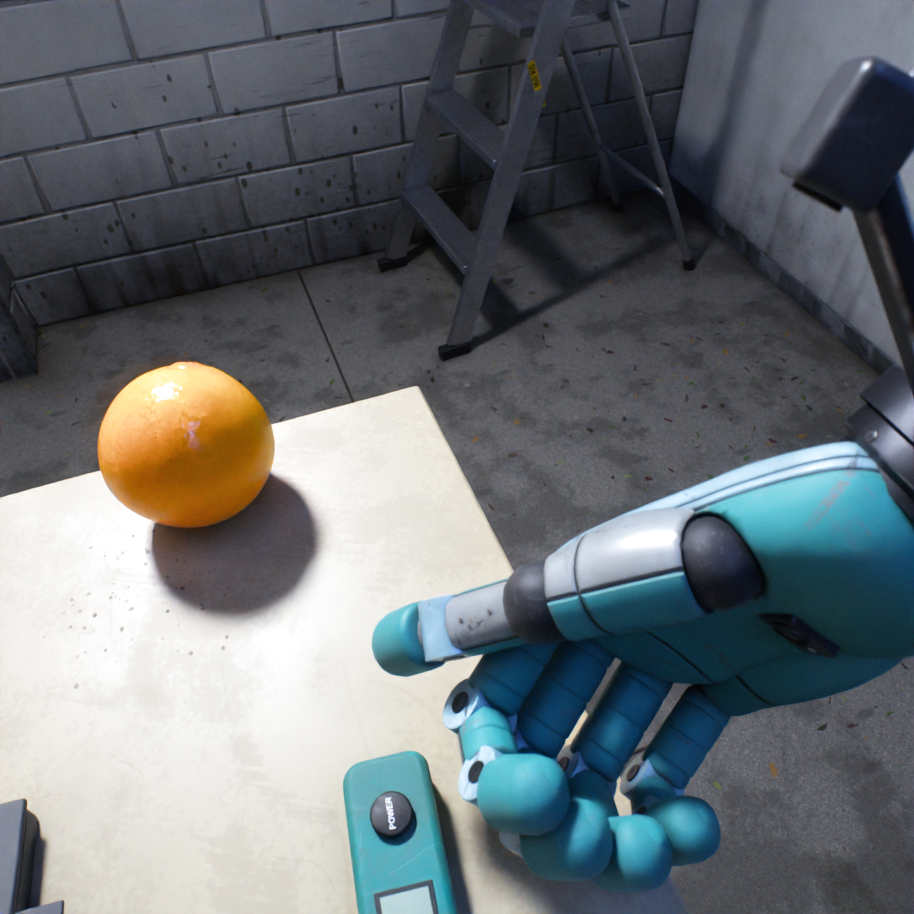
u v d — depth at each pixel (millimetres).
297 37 1745
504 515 1530
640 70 2111
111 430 352
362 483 419
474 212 2233
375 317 1997
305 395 1795
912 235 155
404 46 1842
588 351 1875
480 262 1728
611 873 220
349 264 2169
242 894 283
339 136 1936
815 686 235
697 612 212
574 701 267
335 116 1898
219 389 362
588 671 269
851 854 1090
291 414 1752
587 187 2319
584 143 2208
